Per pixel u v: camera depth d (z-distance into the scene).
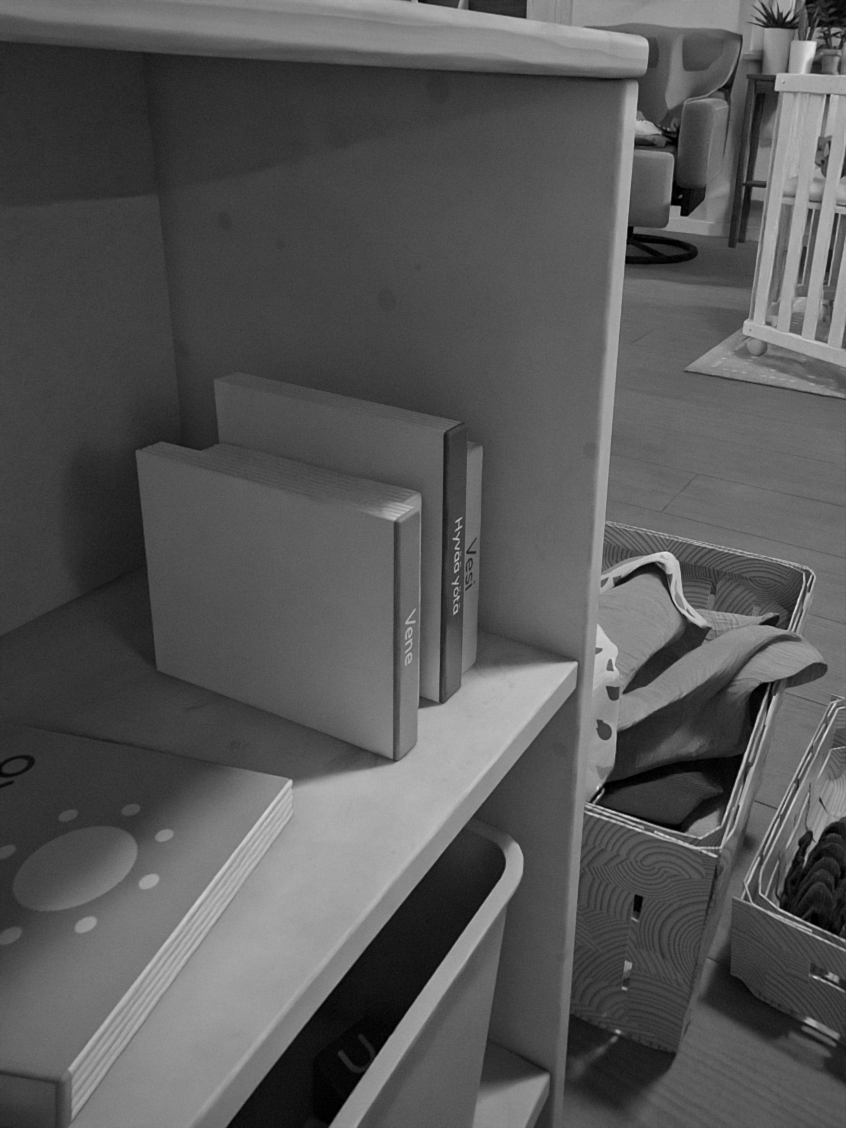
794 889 0.853
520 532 0.531
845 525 1.600
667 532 1.536
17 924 0.347
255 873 0.393
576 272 0.470
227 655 0.485
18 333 0.513
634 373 2.354
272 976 0.351
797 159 2.530
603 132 0.444
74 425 0.553
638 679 0.914
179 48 0.214
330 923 0.372
